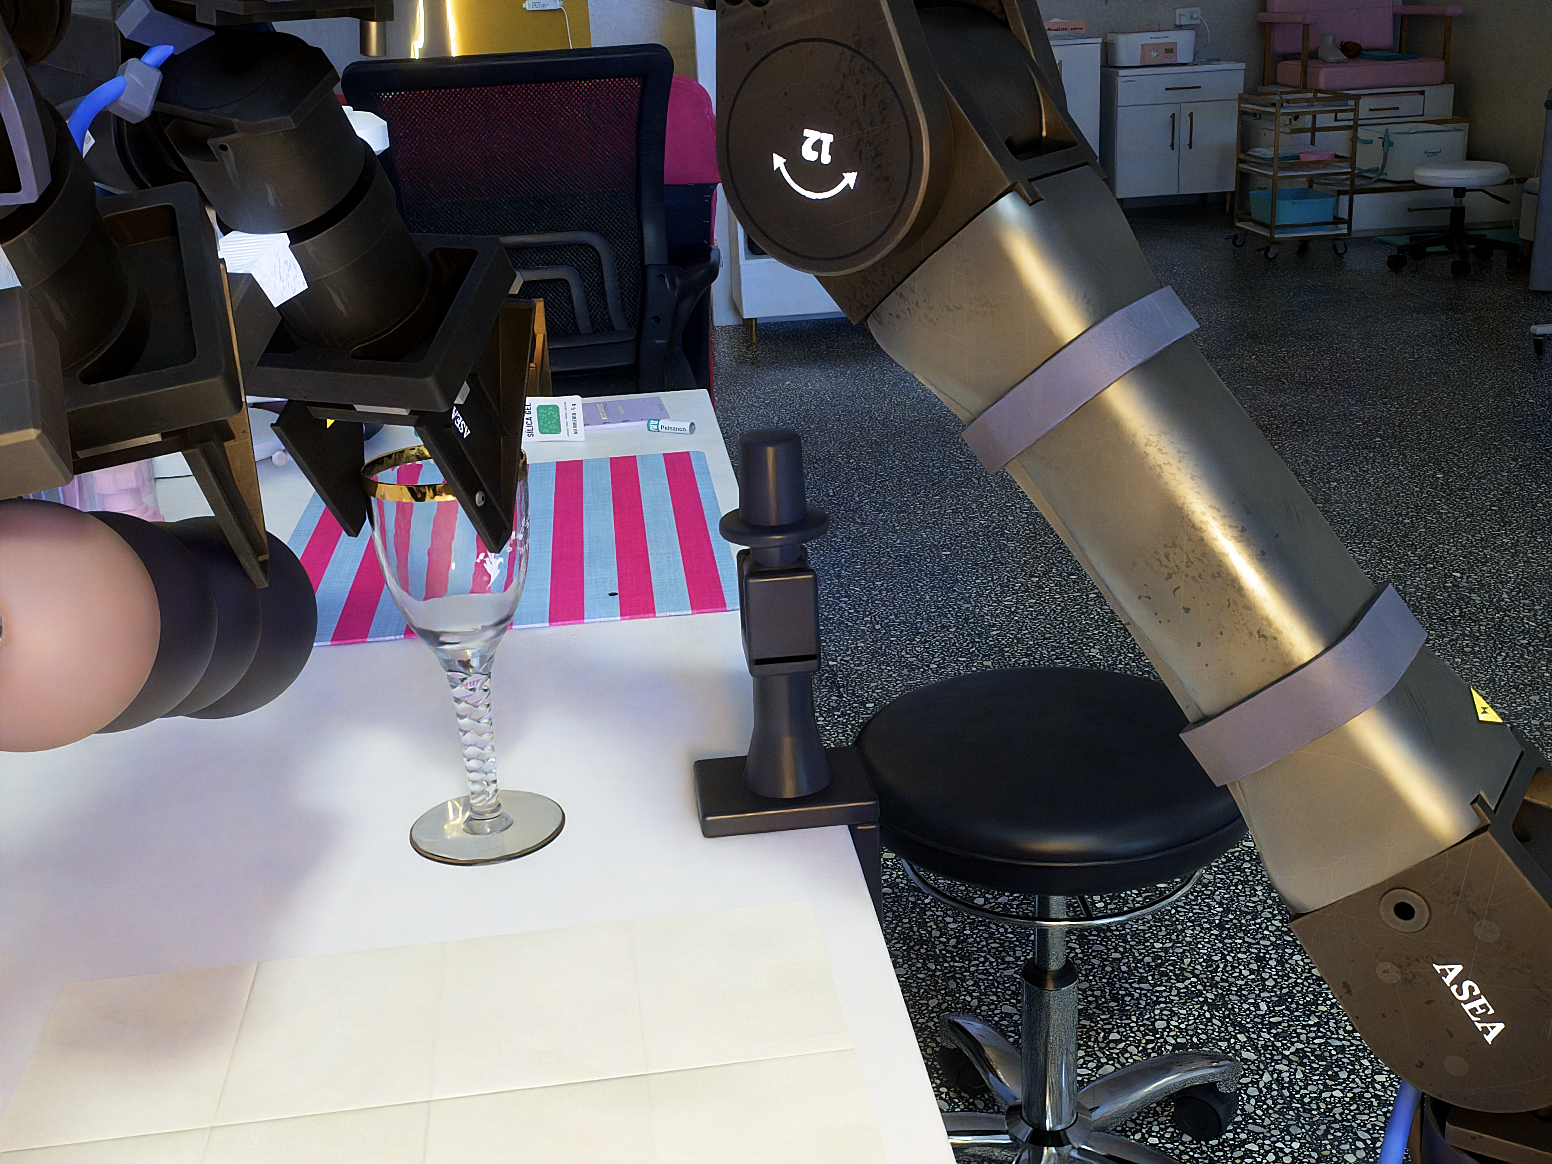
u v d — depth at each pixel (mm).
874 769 1379
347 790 820
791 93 421
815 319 5875
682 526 1180
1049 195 424
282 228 580
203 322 462
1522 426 4131
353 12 583
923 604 3183
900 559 3433
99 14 577
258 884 736
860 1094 576
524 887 722
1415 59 7257
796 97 421
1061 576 3289
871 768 1382
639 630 1003
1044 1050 1493
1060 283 417
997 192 416
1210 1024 1887
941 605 3173
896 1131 557
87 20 572
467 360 628
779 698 752
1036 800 1302
